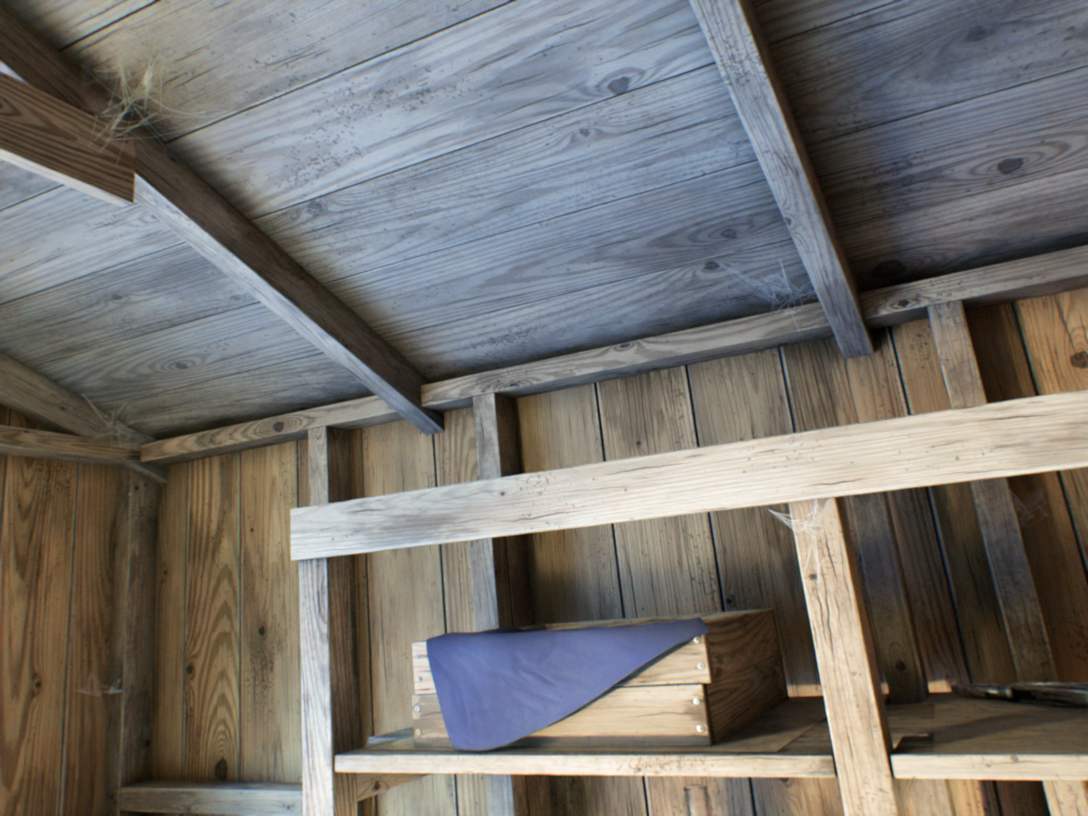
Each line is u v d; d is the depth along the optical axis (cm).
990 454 65.4
